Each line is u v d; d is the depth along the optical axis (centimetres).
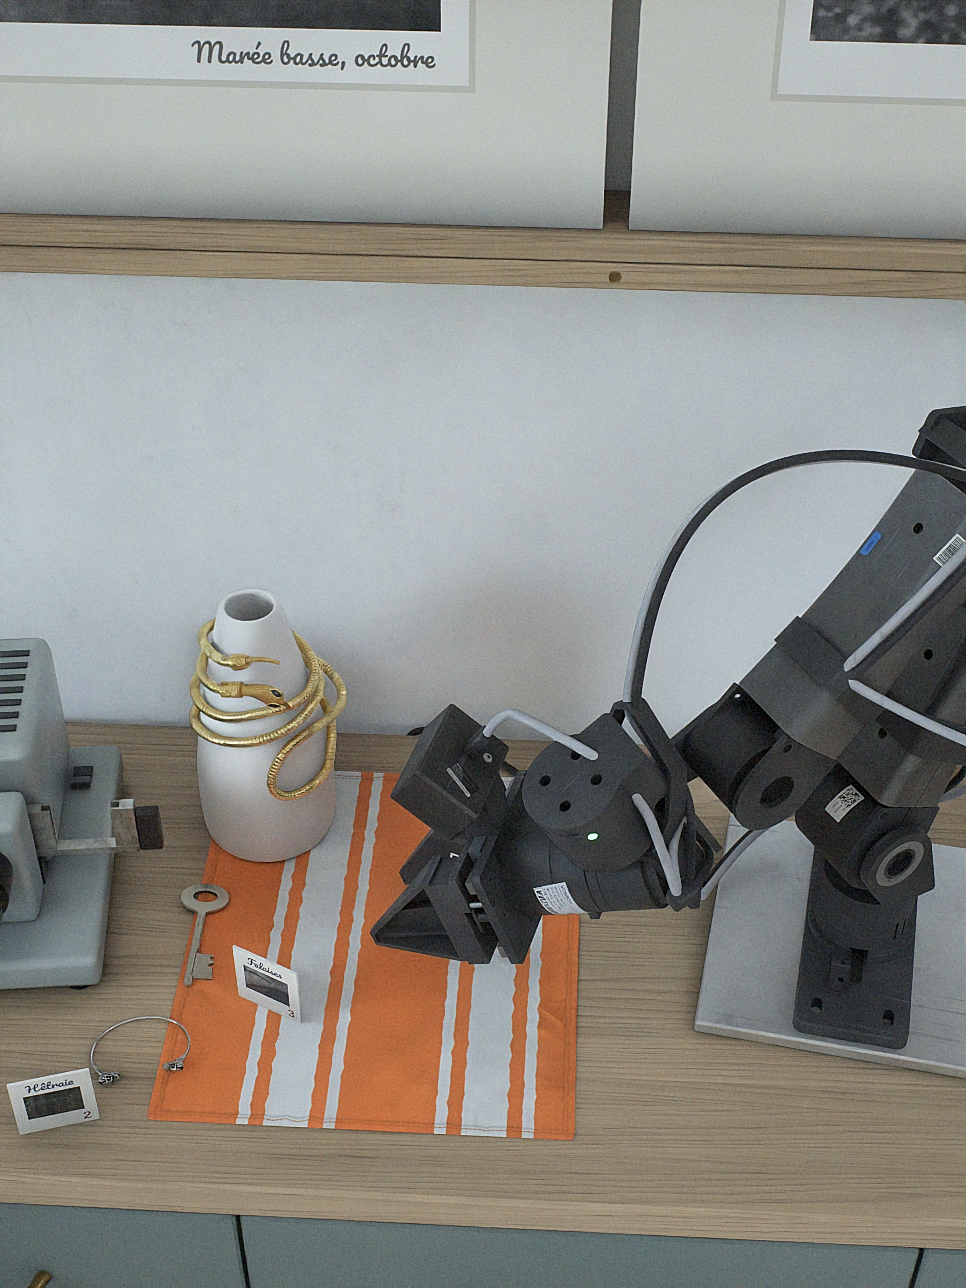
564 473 129.7
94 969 122.5
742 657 139.7
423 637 140.1
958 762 113.8
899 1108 117.3
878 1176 113.4
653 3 103.7
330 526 133.8
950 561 100.3
